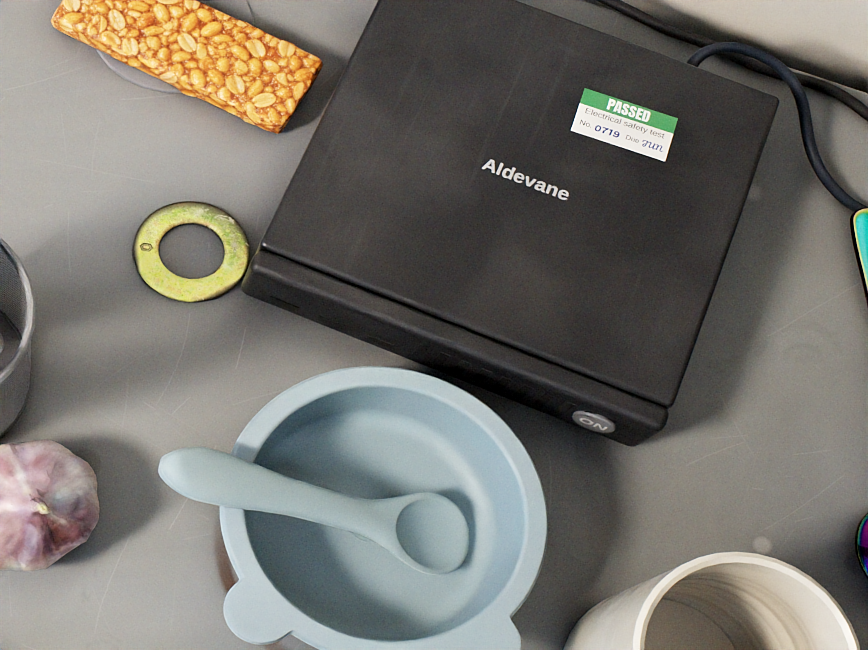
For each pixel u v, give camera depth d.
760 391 0.702
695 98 0.717
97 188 0.741
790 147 0.751
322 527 0.671
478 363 0.671
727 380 0.704
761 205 0.739
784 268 0.726
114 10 0.761
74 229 0.733
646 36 0.775
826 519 0.678
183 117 0.756
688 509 0.680
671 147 0.707
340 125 0.711
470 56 0.725
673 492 0.683
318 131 0.710
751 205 0.739
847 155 0.750
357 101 0.715
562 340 0.670
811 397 0.701
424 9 0.735
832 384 0.703
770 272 0.725
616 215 0.693
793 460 0.689
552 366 0.666
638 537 0.675
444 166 0.703
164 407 0.699
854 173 0.746
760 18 0.793
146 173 0.744
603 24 0.778
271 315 0.716
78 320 0.715
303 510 0.637
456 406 0.656
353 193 0.697
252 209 0.737
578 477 0.686
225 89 0.744
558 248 0.687
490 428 0.651
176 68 0.748
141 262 0.722
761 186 0.743
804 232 0.733
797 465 0.688
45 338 0.711
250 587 0.625
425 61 0.724
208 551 0.673
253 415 0.697
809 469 0.687
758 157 0.706
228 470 0.629
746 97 0.717
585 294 0.678
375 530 0.647
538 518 0.636
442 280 0.681
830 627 0.575
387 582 0.661
